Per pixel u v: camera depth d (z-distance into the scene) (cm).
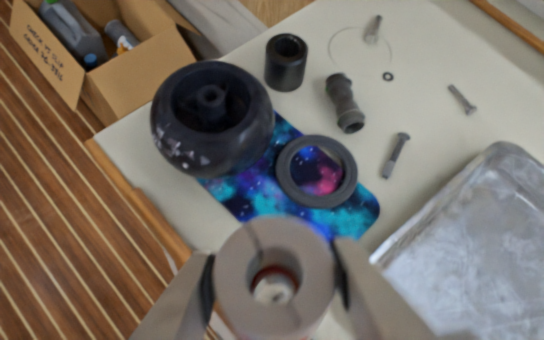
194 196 50.6
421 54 61.9
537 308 47.2
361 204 51.0
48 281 133.7
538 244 50.4
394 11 65.2
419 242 49.7
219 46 155.3
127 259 138.0
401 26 64.0
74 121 158.3
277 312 17.0
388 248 45.1
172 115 45.7
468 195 52.6
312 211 50.3
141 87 135.6
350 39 62.3
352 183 51.4
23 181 147.2
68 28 147.3
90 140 53.0
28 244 138.2
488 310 46.8
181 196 50.5
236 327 16.9
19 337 126.5
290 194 50.3
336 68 59.9
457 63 61.6
